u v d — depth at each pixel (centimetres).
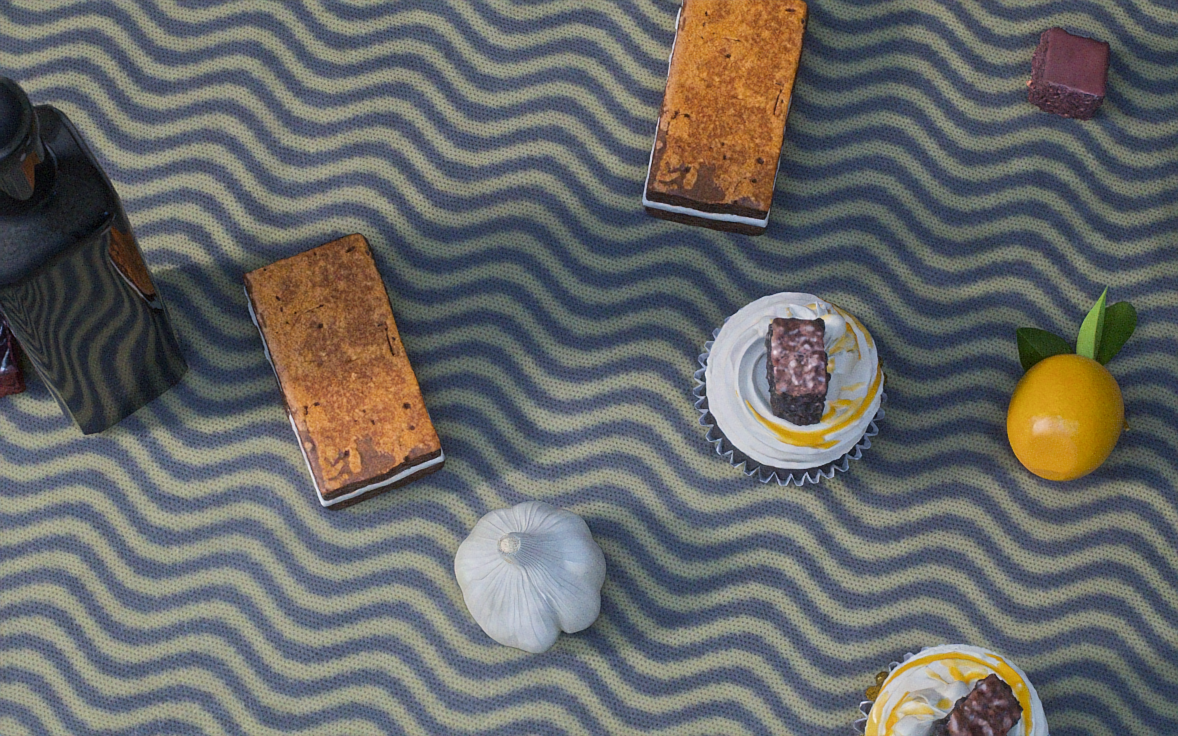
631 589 101.4
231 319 104.8
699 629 101.0
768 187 103.8
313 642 100.6
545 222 106.3
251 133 107.4
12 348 101.2
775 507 102.6
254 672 100.1
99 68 108.3
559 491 102.7
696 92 105.1
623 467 103.0
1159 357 104.8
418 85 108.2
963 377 104.4
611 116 107.9
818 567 101.8
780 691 100.2
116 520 102.0
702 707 100.0
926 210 106.8
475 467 102.9
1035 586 101.7
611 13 109.5
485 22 109.2
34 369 104.0
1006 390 104.3
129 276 90.8
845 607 101.3
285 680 100.1
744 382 97.9
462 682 100.1
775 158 104.2
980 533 102.4
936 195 107.0
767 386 98.4
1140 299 105.7
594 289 105.4
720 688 100.2
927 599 101.5
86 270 87.8
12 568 101.3
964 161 107.5
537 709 99.8
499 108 108.0
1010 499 102.8
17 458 102.8
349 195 106.6
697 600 101.3
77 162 85.9
